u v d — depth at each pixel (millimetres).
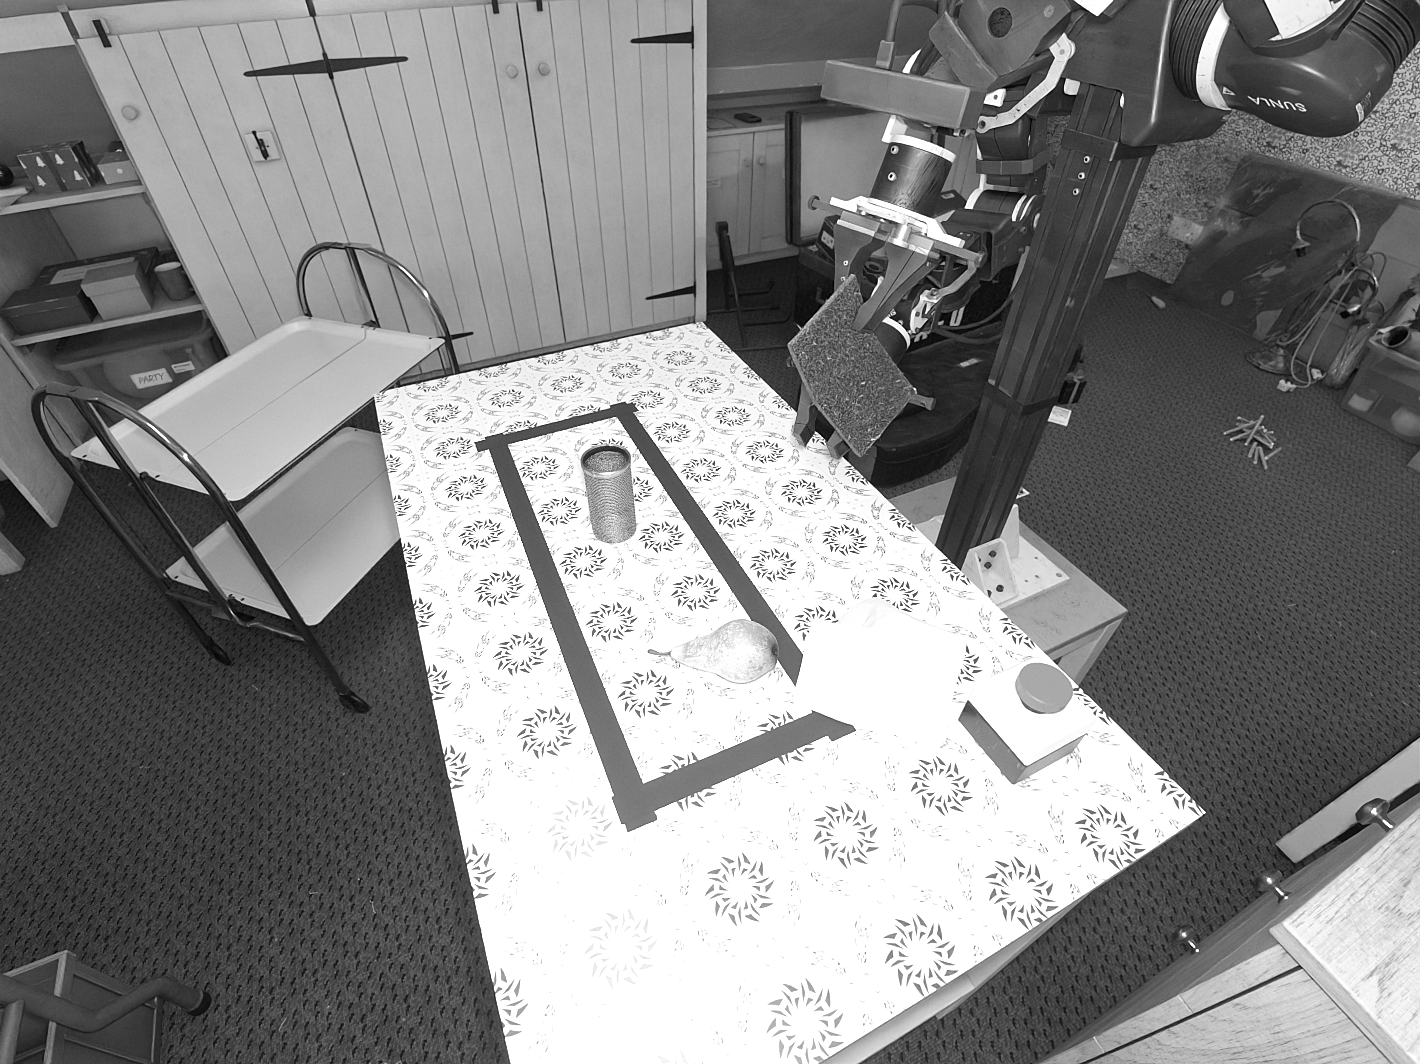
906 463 1876
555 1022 415
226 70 1634
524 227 2191
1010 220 758
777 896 471
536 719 577
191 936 1071
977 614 661
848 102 507
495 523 762
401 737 1347
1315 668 1456
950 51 474
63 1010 749
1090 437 2116
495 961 440
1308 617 1565
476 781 535
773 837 502
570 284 2379
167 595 1316
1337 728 1344
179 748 1324
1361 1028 438
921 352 2461
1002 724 519
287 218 1892
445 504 787
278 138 1816
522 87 1938
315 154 1826
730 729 569
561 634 644
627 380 993
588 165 2153
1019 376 787
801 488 806
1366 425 2176
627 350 1062
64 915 1088
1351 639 1514
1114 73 558
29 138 1918
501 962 440
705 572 705
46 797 1242
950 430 1897
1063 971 1036
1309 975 478
